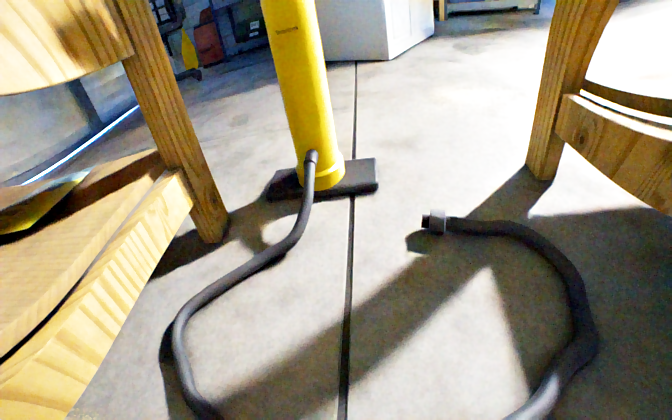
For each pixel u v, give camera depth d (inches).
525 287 13.36
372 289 15.76
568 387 9.46
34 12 8.83
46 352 8.41
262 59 88.37
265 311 16.04
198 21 112.67
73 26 9.95
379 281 16.06
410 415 10.51
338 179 22.80
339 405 11.59
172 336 14.70
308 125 19.87
